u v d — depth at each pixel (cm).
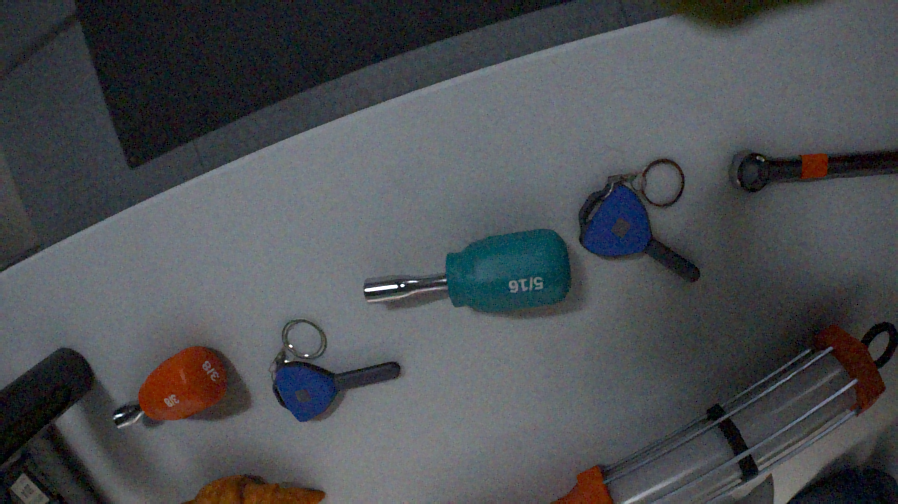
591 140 22.3
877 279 23.8
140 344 26.5
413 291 22.8
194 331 26.0
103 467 30.0
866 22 19.6
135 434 28.7
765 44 20.4
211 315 25.6
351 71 102.7
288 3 98.5
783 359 25.5
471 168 22.9
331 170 23.1
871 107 20.9
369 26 99.7
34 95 105.0
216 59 102.2
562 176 22.8
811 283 24.0
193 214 23.9
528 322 25.1
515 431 27.2
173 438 28.5
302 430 27.7
